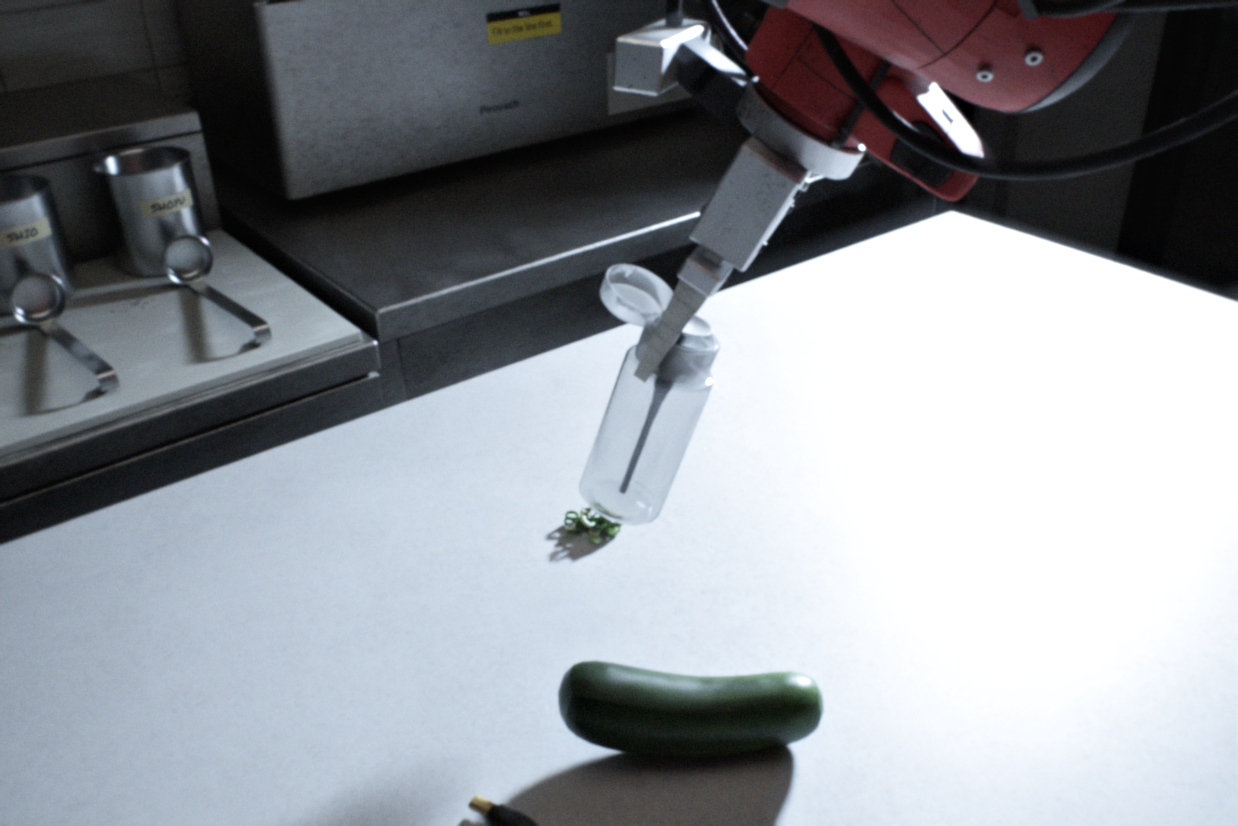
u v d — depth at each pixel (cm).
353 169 134.8
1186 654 65.1
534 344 126.1
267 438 100.6
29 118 123.7
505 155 154.0
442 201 136.6
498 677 64.8
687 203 133.9
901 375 97.5
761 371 98.7
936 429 89.1
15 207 104.1
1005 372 97.7
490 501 81.2
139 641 68.1
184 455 95.8
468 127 143.0
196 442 96.1
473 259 118.9
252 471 85.6
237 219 133.8
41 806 56.6
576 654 66.4
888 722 60.9
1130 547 74.6
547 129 151.3
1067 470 83.3
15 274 106.6
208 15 132.0
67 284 111.3
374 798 57.0
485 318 118.8
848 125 48.9
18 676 65.4
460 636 68.1
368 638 68.1
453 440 89.1
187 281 113.8
